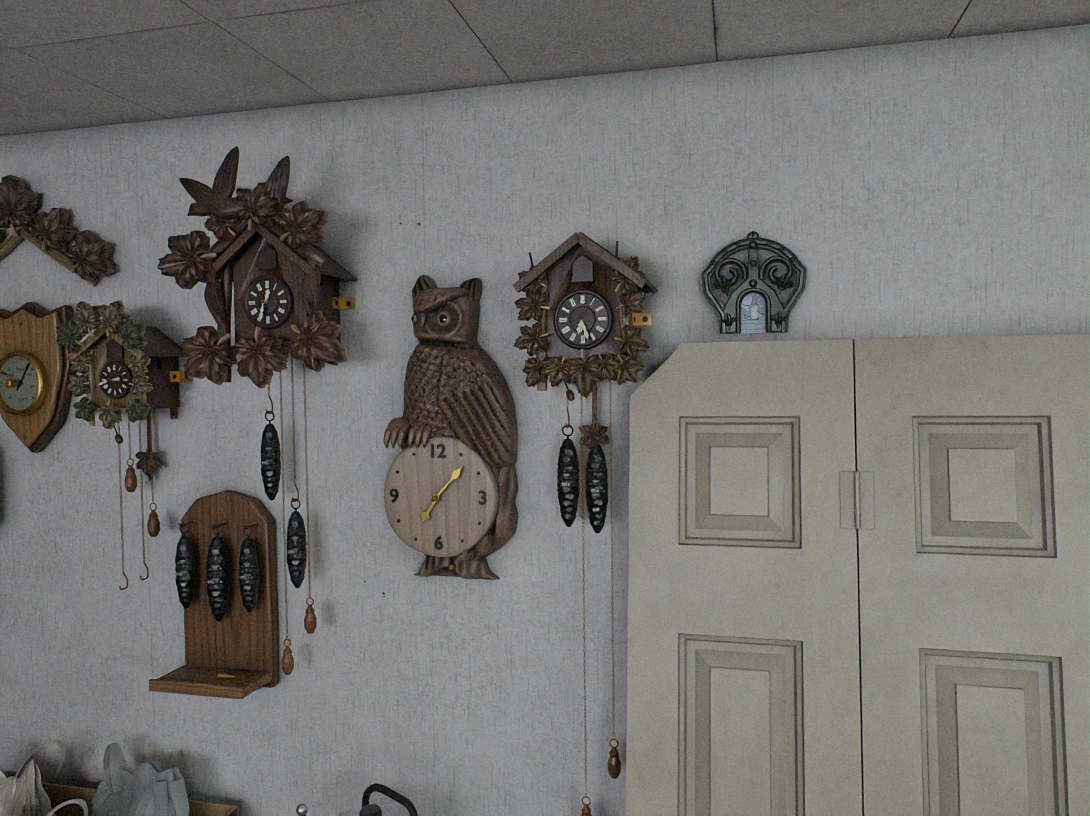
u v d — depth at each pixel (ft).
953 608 3.358
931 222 3.578
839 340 3.584
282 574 4.418
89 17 3.213
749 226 3.763
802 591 3.505
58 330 4.202
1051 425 3.348
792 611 3.505
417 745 4.267
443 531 4.009
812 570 3.505
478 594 4.152
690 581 3.621
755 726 3.495
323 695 4.387
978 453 3.406
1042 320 3.490
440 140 4.105
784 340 3.746
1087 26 3.406
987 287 3.536
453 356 3.957
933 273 3.585
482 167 4.058
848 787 3.377
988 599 3.332
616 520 3.967
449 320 4.015
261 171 4.351
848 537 3.485
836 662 3.442
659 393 3.748
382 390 4.234
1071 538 3.285
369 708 4.325
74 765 4.799
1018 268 3.504
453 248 4.111
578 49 3.595
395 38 3.458
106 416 4.207
